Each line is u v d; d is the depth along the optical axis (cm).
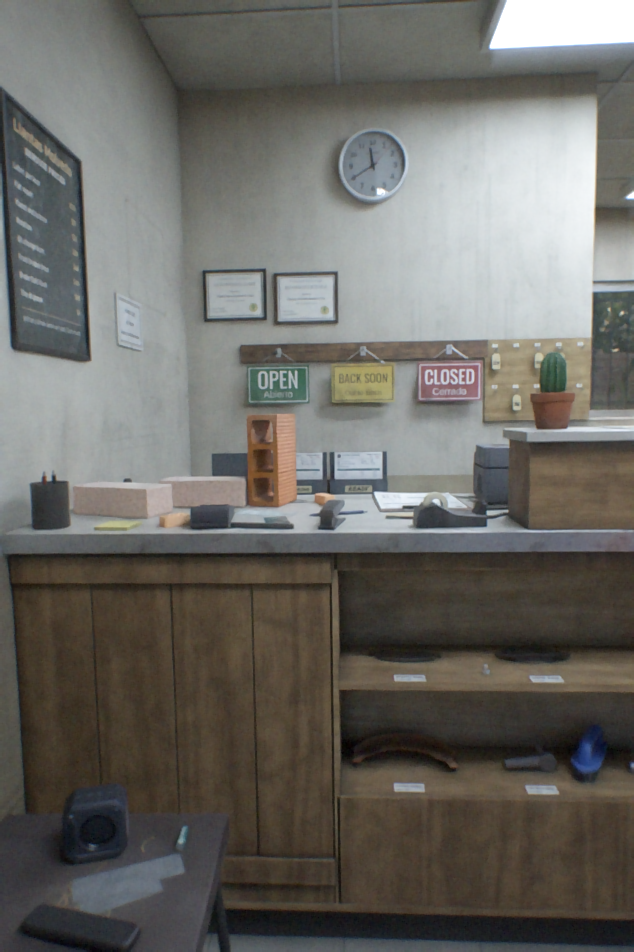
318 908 144.8
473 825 141.0
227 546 134.8
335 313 290.4
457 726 162.2
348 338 291.7
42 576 139.6
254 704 141.8
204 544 135.1
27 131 149.7
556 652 149.6
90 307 186.7
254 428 171.6
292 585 138.0
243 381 296.2
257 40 247.3
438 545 132.4
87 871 105.5
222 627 139.8
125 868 106.0
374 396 289.4
